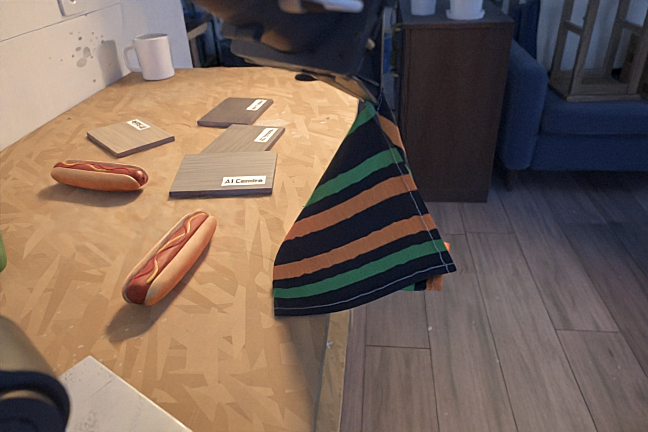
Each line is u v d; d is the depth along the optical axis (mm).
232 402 368
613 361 1427
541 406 1307
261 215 602
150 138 815
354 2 214
